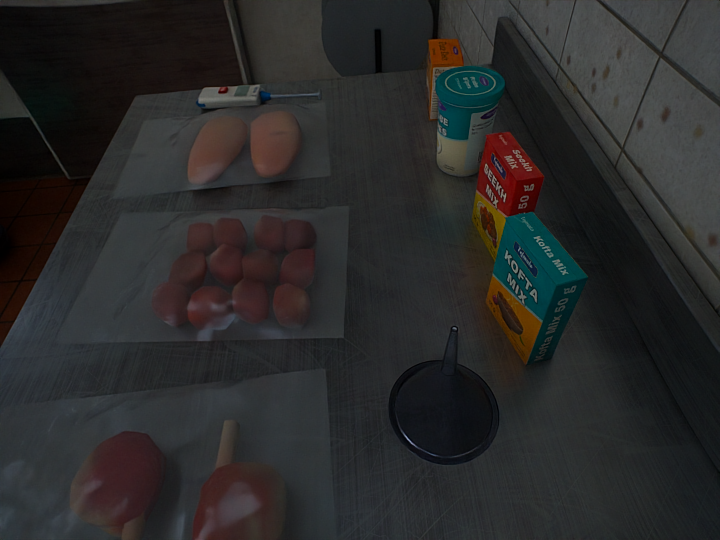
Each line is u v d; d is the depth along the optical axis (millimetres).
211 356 489
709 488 374
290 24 1911
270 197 659
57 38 1815
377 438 418
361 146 727
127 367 487
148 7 1748
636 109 477
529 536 359
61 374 487
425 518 373
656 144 450
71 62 1881
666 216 444
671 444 397
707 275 397
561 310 395
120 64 1896
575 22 588
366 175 677
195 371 478
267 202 652
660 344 434
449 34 1301
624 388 433
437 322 497
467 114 584
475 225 588
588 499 373
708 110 384
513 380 446
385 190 651
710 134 383
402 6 1371
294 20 1901
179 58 1890
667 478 379
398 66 1499
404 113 782
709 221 390
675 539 353
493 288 481
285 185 675
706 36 386
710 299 396
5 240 1941
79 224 648
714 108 379
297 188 668
